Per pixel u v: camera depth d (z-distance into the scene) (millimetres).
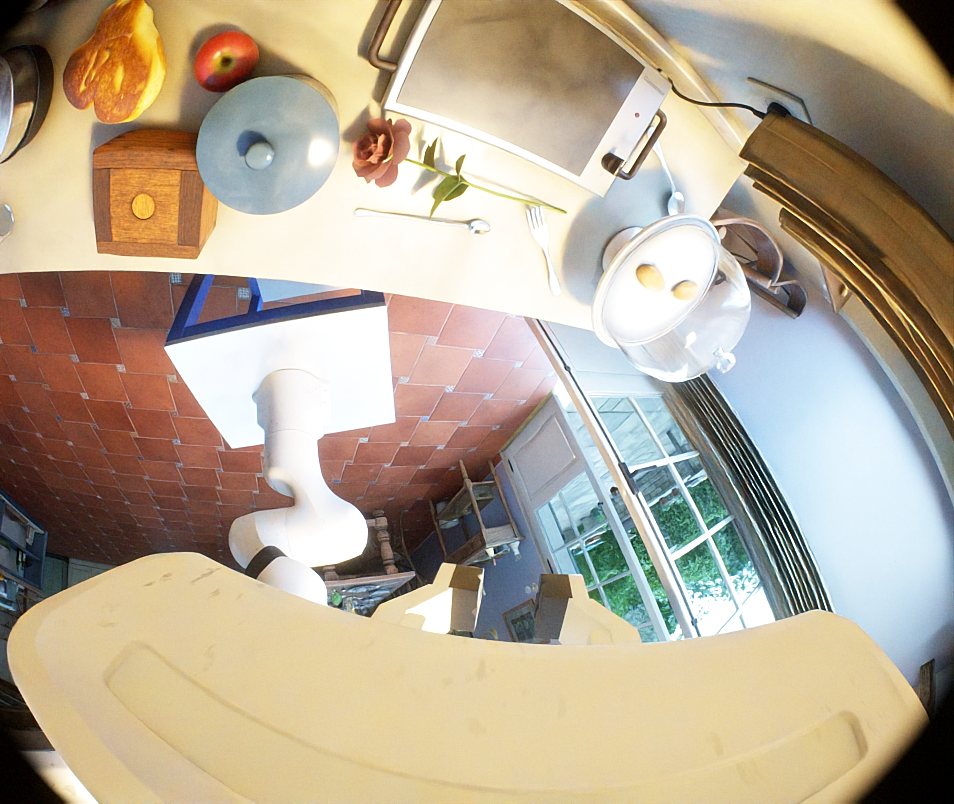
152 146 204
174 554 72
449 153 394
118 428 1547
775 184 207
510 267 567
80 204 234
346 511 549
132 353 1258
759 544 1079
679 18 195
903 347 161
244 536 477
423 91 296
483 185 442
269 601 66
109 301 1021
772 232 921
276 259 432
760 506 1091
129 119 183
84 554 2801
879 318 187
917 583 374
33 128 104
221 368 629
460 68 283
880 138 100
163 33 147
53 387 1116
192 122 250
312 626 62
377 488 3046
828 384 970
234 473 2269
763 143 188
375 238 460
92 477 1764
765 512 1075
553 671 54
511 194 463
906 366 561
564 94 326
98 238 232
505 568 2933
